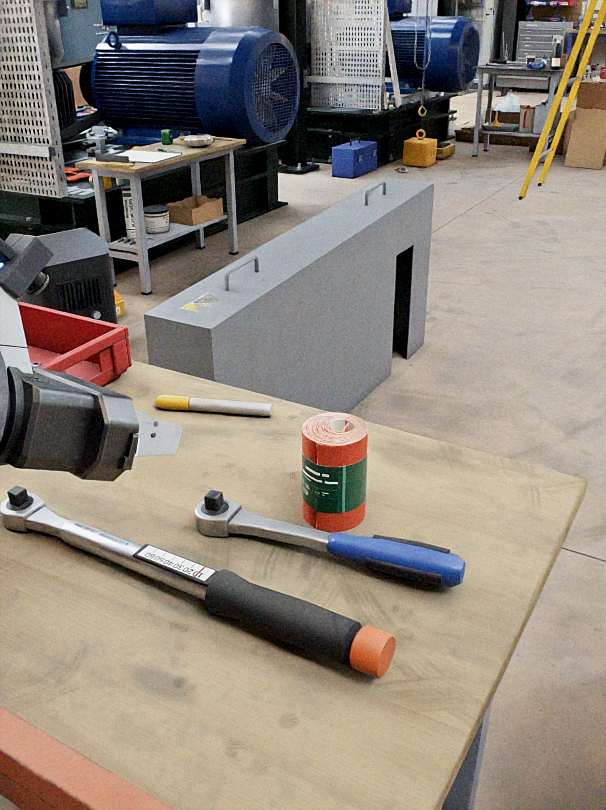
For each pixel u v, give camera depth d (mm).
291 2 5651
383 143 6381
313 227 2392
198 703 540
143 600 634
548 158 5523
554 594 1793
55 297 2661
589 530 2006
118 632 602
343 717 527
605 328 3220
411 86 6750
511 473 795
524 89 11710
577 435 2440
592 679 1563
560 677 1571
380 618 613
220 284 2018
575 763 1388
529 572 658
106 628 606
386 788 478
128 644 590
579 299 3529
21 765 434
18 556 685
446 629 600
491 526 717
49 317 1035
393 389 2741
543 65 6157
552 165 6357
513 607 621
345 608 623
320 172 6142
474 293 3609
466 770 936
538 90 11685
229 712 532
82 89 4670
